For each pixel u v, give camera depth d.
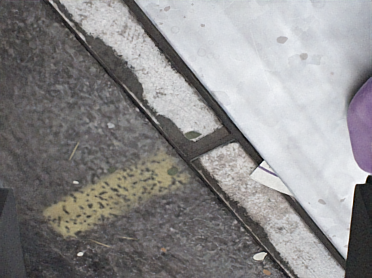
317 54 0.521
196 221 1.701
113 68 1.489
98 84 1.514
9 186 1.698
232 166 1.600
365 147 0.524
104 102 1.538
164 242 1.749
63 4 1.418
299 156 0.573
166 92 1.509
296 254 1.728
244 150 1.575
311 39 0.514
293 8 0.503
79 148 1.614
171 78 1.489
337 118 0.549
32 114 1.574
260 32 0.515
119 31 1.440
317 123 0.554
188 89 1.499
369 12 0.499
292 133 0.561
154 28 1.429
